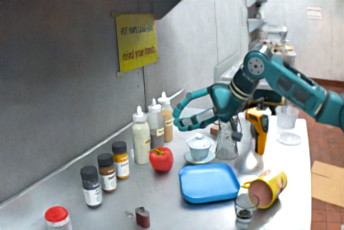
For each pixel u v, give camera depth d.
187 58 1.533
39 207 0.681
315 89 0.464
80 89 0.816
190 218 0.643
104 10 0.873
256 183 0.671
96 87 0.878
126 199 0.755
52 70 0.715
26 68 0.641
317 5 4.489
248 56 0.528
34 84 0.668
